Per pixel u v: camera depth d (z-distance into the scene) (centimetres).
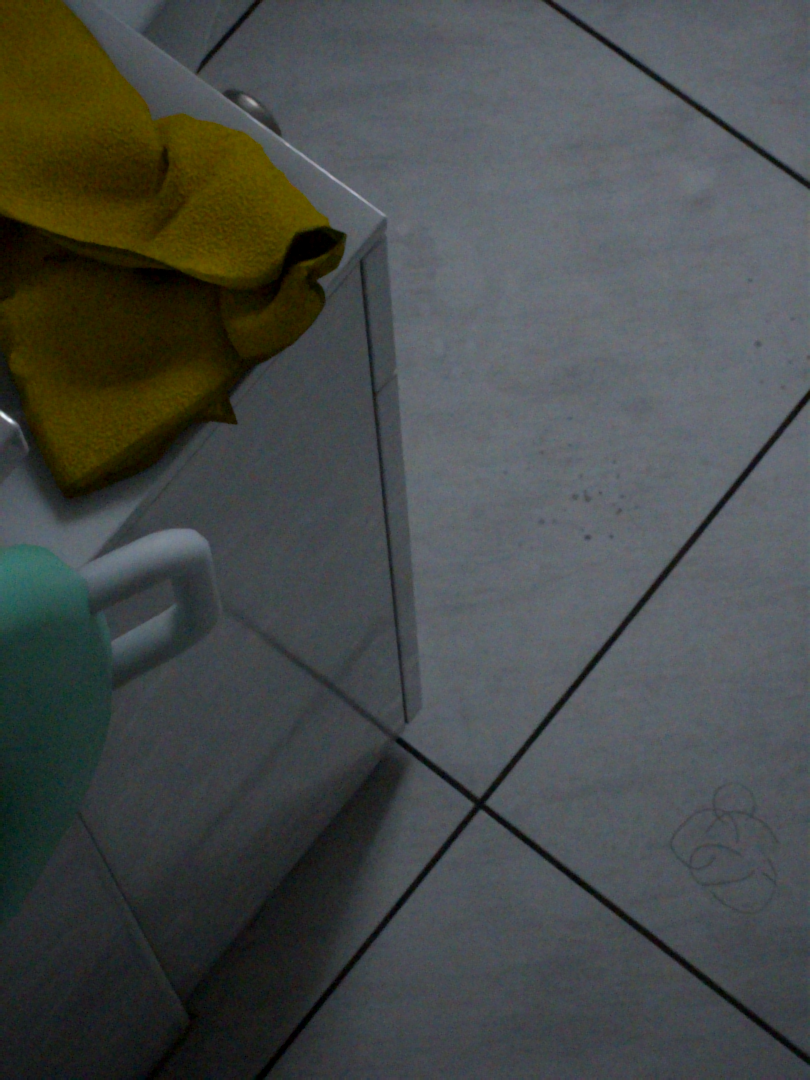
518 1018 188.4
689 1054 187.4
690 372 200.8
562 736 193.6
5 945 140.2
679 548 197.2
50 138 118.9
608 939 189.7
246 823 169.7
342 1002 188.9
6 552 95.6
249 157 119.2
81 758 111.7
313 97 207.5
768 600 196.0
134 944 162.1
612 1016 188.2
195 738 148.5
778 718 193.6
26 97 121.5
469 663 195.2
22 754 104.1
